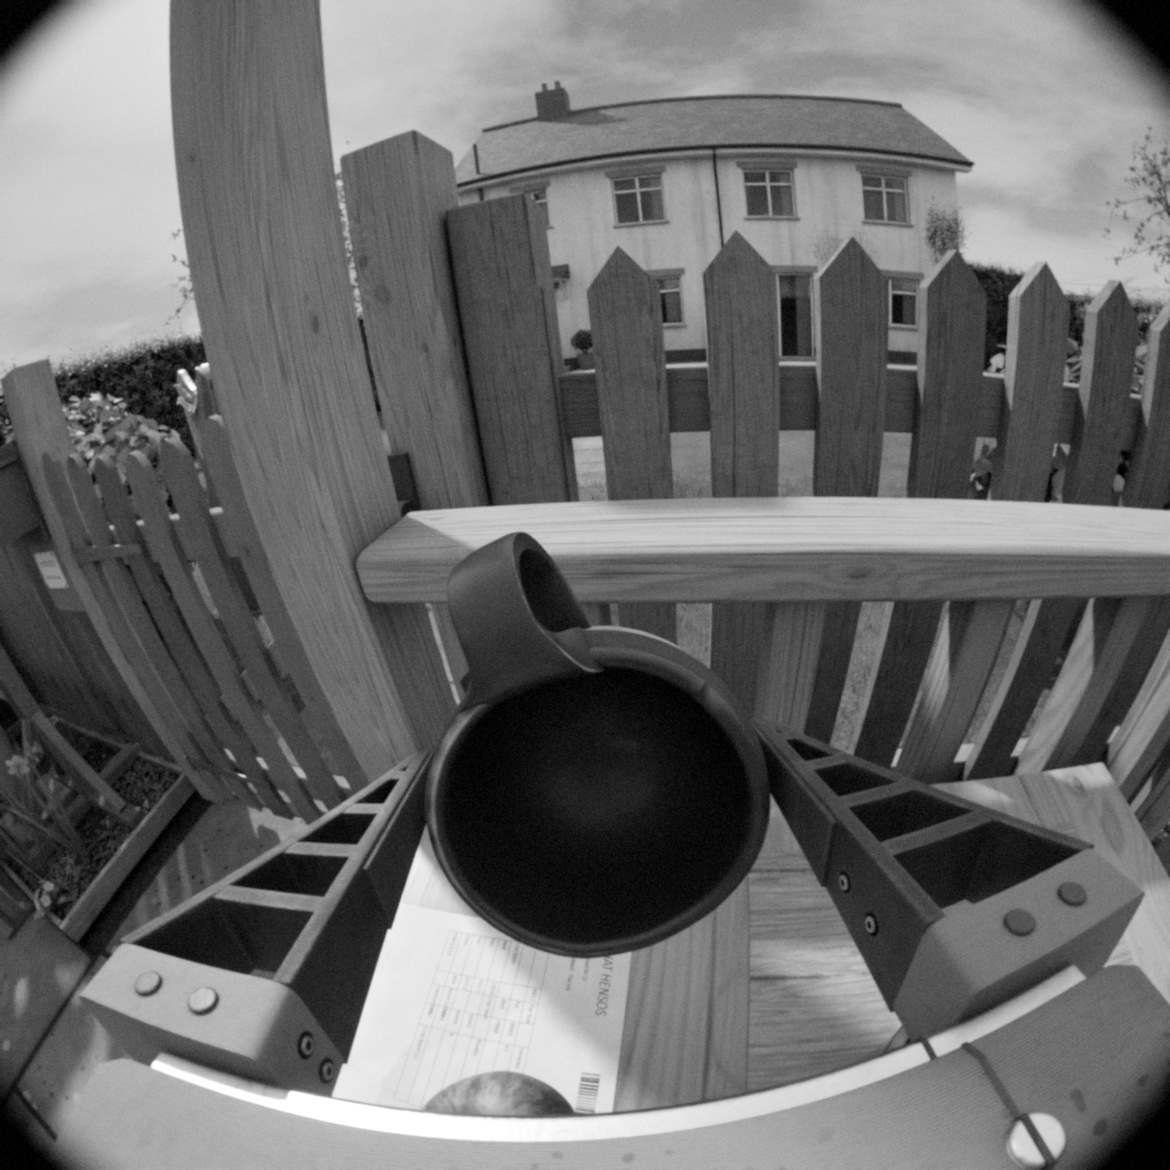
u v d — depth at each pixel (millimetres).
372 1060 179
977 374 427
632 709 148
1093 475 435
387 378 509
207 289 217
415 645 368
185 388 1495
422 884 280
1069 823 225
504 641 92
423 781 111
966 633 261
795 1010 187
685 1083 165
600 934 101
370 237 433
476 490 570
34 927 715
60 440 739
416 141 378
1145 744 269
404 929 251
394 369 503
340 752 869
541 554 114
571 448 619
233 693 864
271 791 1035
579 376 547
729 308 460
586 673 97
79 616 1001
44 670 1282
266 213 195
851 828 71
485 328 499
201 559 703
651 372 509
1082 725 271
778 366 479
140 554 736
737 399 505
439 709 402
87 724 1117
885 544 228
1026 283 367
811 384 500
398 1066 177
